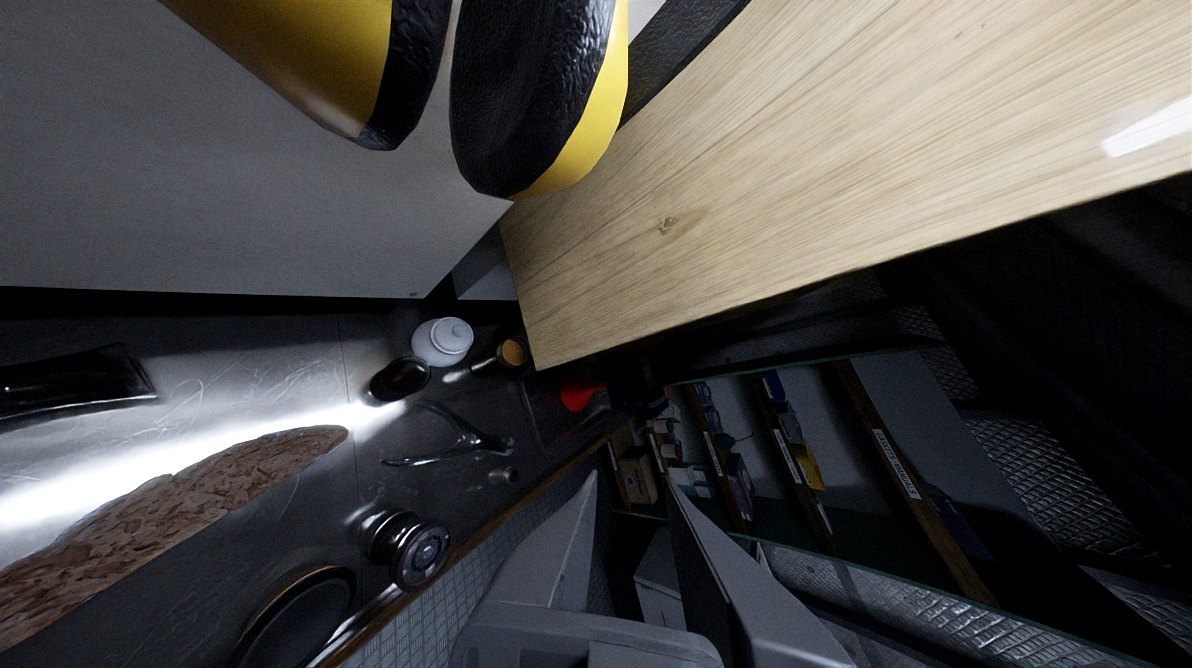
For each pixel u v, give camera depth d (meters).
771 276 0.168
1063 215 0.529
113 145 0.158
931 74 0.133
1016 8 0.124
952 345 1.202
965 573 0.995
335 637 0.351
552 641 0.061
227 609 0.313
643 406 0.921
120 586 0.288
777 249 0.166
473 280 0.436
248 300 0.374
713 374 1.443
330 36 0.057
